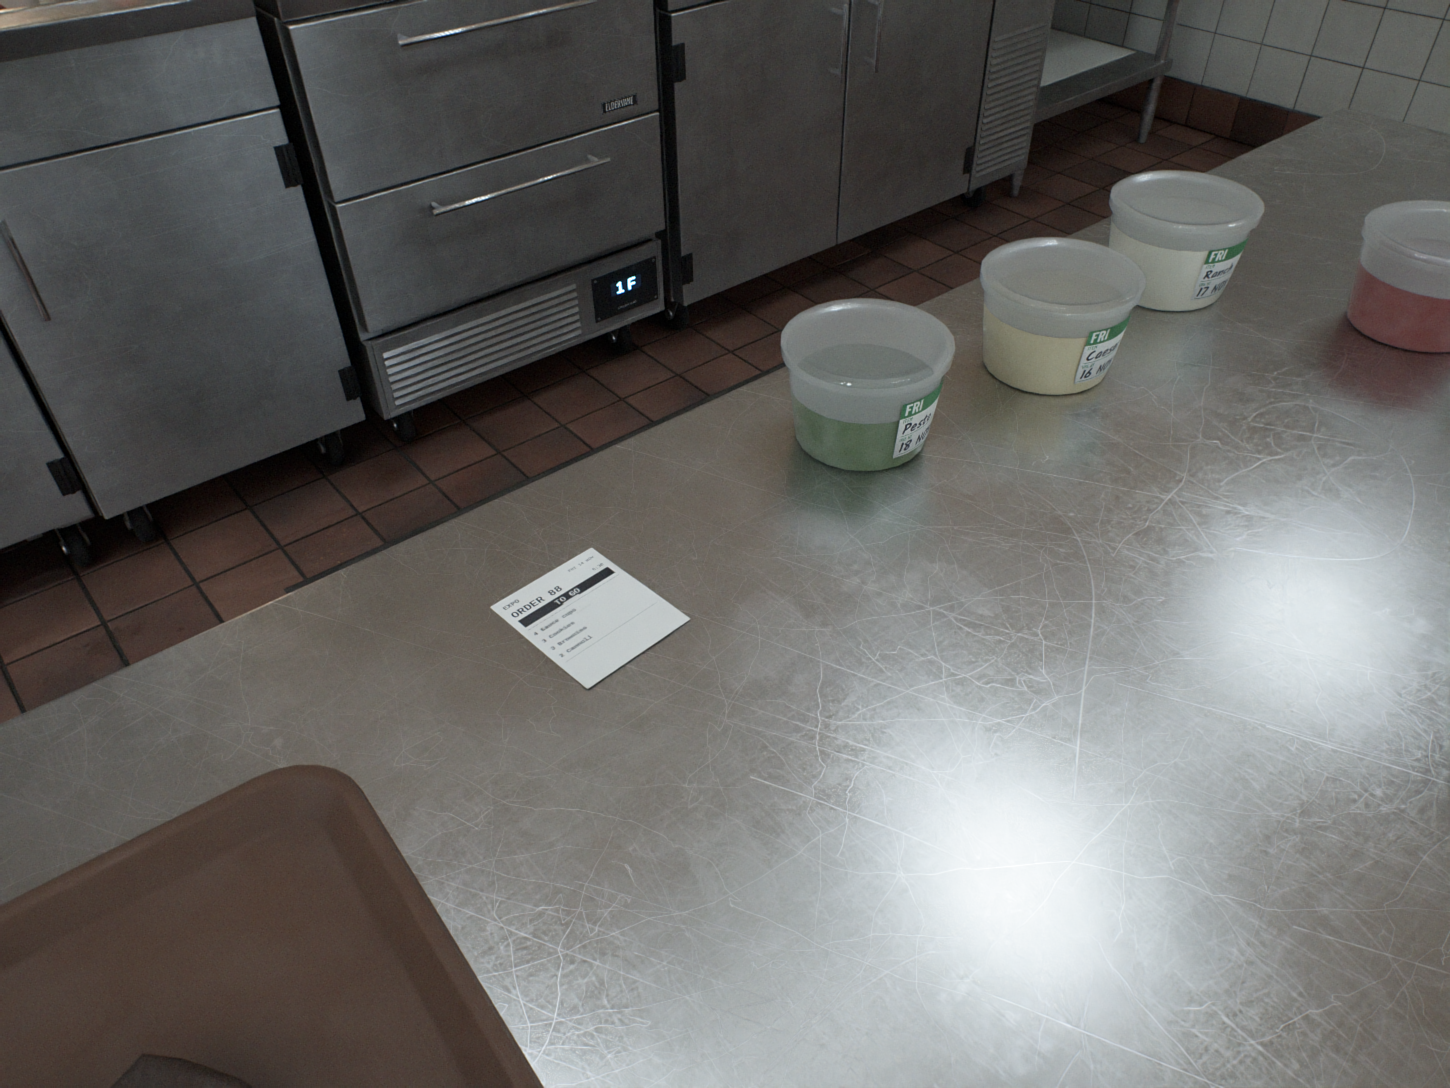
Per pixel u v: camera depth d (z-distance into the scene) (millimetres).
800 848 549
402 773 588
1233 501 751
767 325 2739
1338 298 959
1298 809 563
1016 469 783
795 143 2509
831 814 564
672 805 569
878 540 726
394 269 2035
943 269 2948
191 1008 489
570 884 536
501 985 498
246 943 512
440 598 691
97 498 1948
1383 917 518
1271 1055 471
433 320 2174
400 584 701
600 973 501
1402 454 788
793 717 613
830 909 523
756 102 2379
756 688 629
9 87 1582
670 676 637
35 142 1632
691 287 2525
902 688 628
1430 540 718
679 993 493
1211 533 726
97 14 1594
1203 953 505
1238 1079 463
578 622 672
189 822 542
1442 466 776
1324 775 579
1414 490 757
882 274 2934
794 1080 464
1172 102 3670
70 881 519
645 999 491
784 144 2490
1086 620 667
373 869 526
